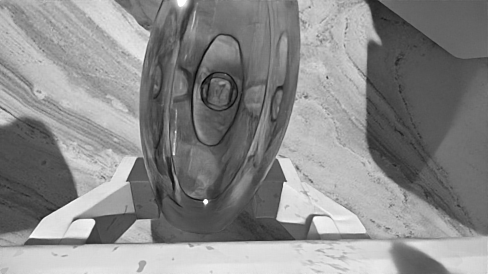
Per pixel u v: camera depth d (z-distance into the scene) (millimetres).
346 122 267
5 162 255
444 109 271
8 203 262
